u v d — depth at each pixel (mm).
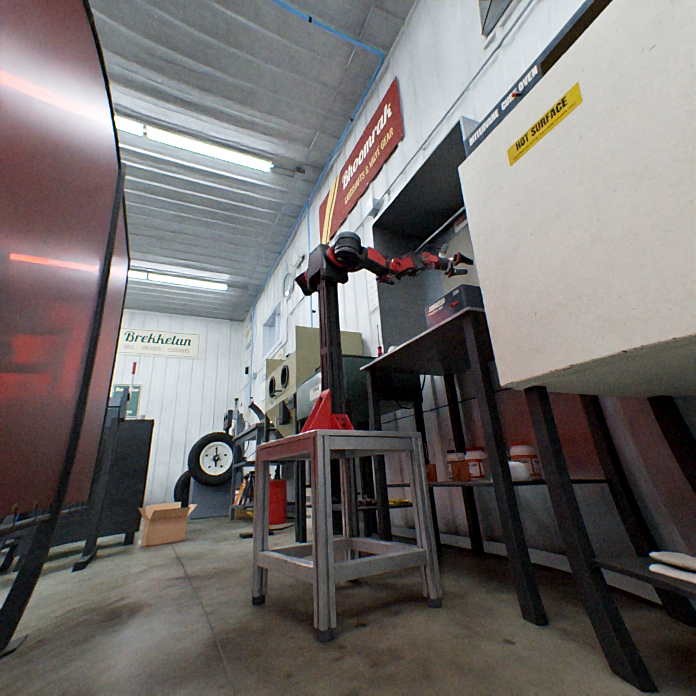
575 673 876
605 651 912
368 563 1078
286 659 898
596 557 960
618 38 946
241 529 3515
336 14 3120
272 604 1266
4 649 1379
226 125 3943
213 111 3796
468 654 891
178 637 1101
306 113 3854
